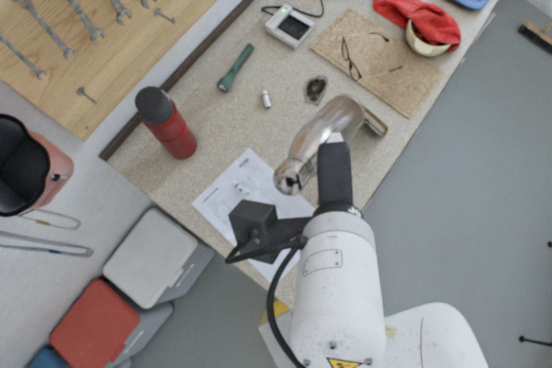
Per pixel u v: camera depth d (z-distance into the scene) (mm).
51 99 605
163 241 1222
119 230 1193
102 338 1140
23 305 927
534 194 1776
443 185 1789
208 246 1616
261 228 349
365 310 241
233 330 1618
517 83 1945
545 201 1766
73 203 876
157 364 1578
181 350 1595
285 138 888
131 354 1434
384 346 241
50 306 1069
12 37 465
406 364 254
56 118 643
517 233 1725
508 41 2020
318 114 545
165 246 1218
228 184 857
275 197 849
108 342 1137
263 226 347
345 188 348
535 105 1910
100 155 846
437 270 1682
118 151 880
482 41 2016
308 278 274
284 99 915
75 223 936
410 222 1742
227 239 824
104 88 710
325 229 311
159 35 753
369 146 882
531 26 1943
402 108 904
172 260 1206
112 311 1162
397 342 265
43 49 527
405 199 1771
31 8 417
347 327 229
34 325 1043
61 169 560
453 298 1648
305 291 266
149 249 1215
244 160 873
